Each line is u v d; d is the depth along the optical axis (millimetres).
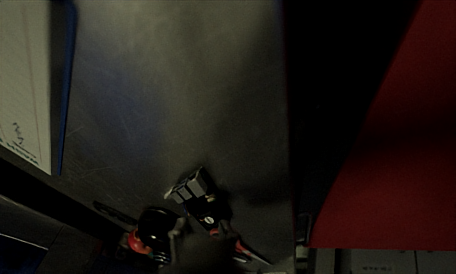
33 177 270
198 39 75
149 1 69
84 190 261
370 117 140
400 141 150
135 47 84
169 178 174
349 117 579
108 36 83
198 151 132
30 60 94
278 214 180
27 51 91
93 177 216
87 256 334
